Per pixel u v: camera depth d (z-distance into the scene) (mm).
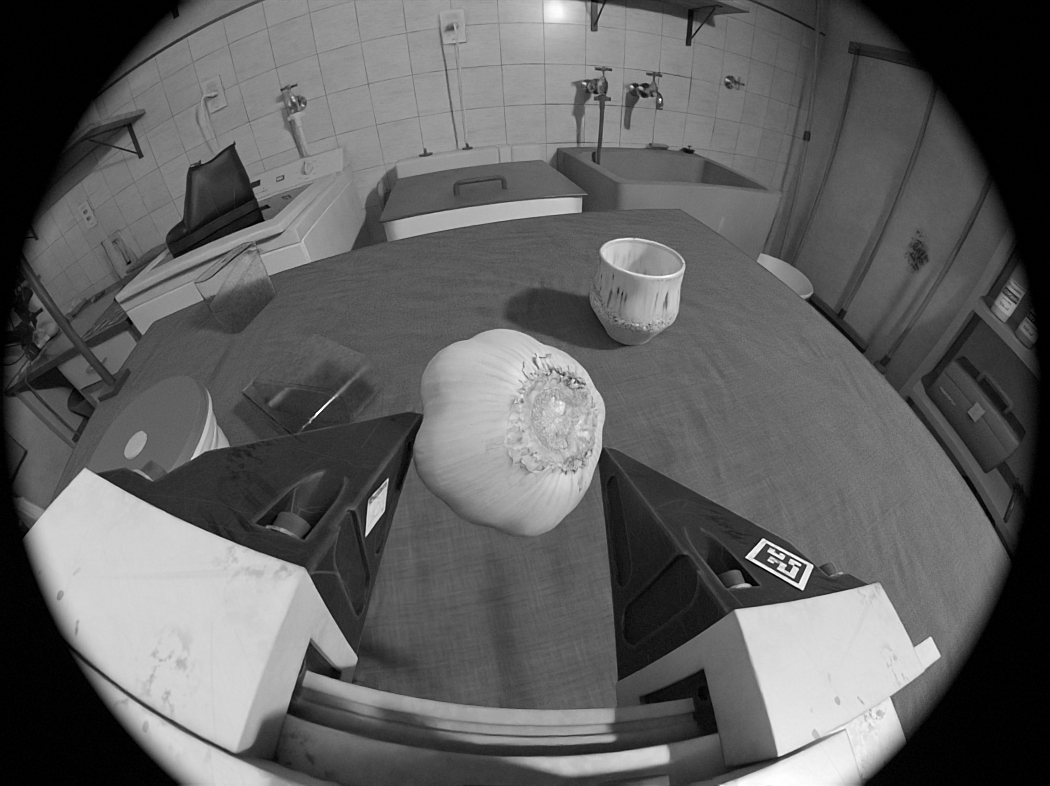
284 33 600
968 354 648
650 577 59
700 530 60
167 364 395
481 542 230
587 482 75
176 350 419
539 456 66
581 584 207
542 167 934
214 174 587
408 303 433
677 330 374
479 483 67
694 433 281
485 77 889
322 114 848
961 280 623
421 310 419
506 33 782
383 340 384
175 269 523
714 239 552
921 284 802
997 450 456
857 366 326
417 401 319
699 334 369
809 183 1209
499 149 976
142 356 423
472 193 767
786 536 210
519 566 217
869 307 1087
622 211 636
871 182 882
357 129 924
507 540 230
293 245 605
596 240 537
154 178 746
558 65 889
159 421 203
